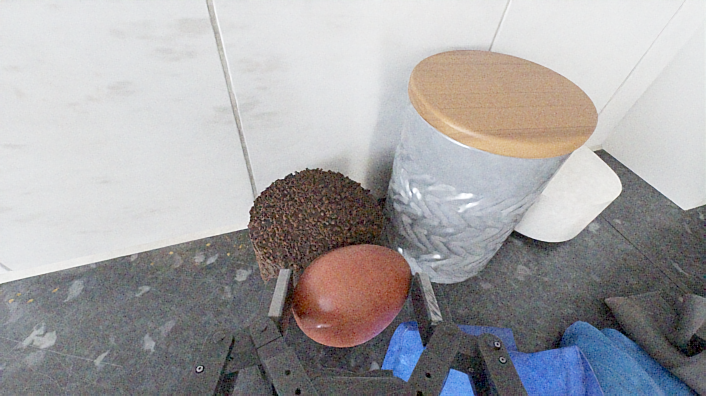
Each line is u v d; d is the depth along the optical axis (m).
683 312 0.255
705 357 0.220
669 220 0.356
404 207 0.251
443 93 0.193
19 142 0.194
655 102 0.372
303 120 0.250
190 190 0.264
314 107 0.245
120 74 0.185
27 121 0.187
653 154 0.385
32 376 0.221
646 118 0.384
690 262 0.319
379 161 0.315
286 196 0.239
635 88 0.367
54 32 0.161
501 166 0.179
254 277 0.281
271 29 0.194
